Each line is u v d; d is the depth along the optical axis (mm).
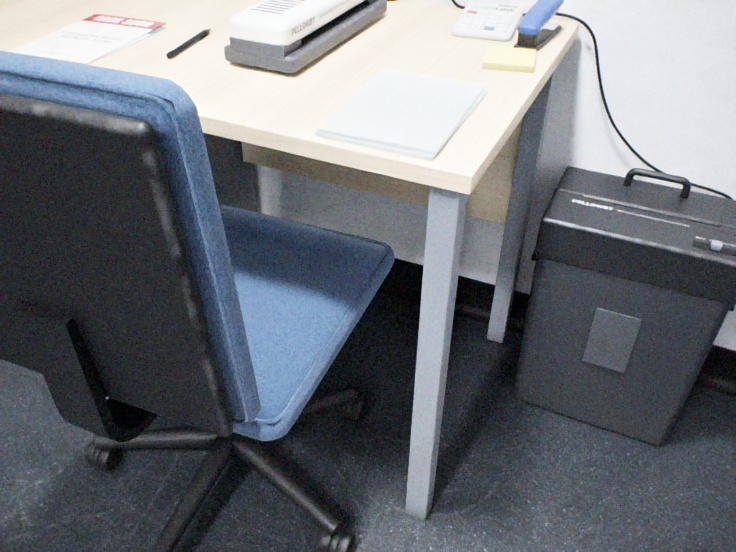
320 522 1133
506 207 1398
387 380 1498
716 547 1185
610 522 1225
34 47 1057
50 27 1146
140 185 538
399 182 1477
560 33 1140
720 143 1221
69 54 1031
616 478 1300
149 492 1266
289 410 839
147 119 525
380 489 1275
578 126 1314
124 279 634
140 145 510
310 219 1750
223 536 1196
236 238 1115
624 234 1127
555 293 1248
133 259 608
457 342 1599
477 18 1145
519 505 1251
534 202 1446
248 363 729
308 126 845
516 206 1373
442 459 1330
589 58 1236
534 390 1413
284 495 1169
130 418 895
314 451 1343
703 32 1133
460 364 1540
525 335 1344
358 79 971
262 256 1087
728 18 1105
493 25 1120
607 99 1263
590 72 1249
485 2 1213
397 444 1358
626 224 1151
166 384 735
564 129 1330
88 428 838
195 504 1139
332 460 1326
